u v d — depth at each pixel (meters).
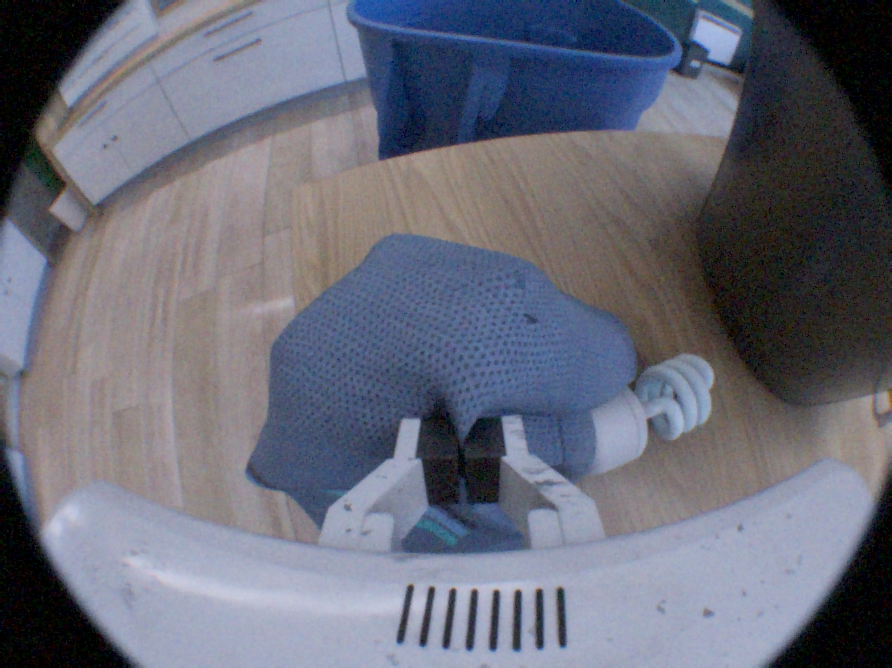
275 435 0.116
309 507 0.177
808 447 0.176
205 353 1.023
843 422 0.177
